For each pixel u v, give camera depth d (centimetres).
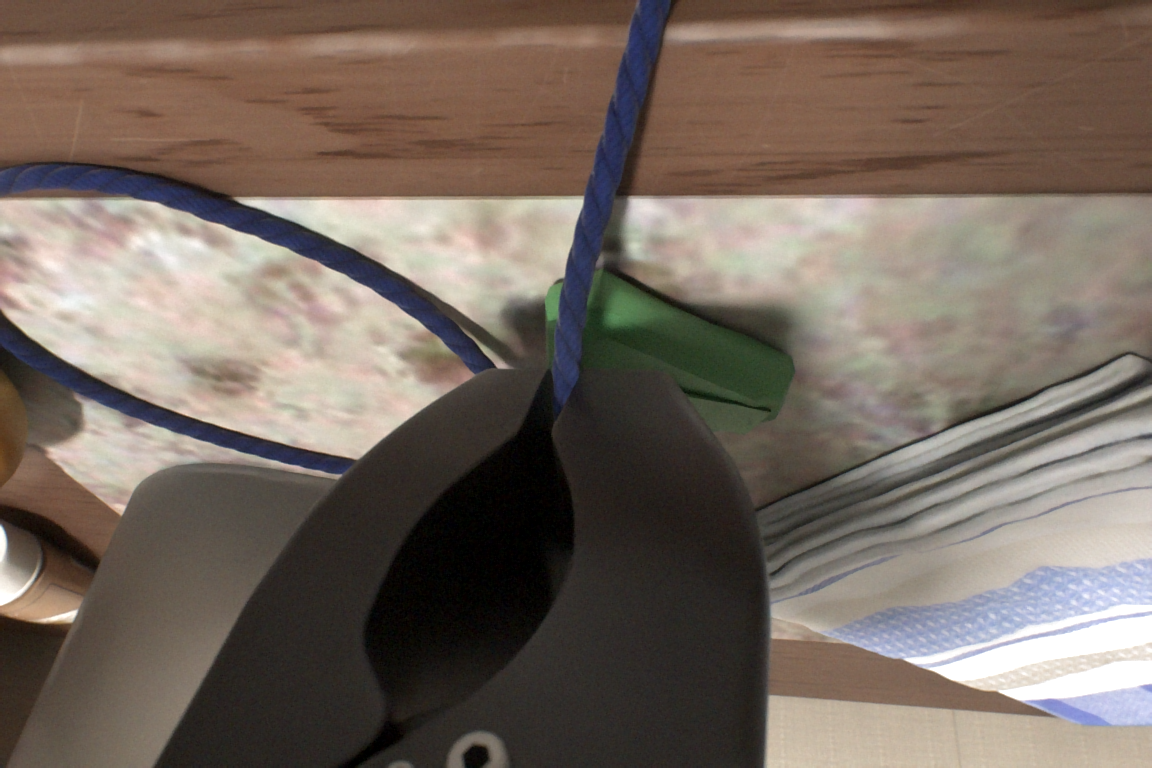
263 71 14.6
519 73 14.0
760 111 14.2
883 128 14.2
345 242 17.9
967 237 15.9
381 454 13.2
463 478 12.5
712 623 9.7
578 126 14.8
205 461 27.6
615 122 13.4
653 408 13.9
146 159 16.6
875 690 41.7
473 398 14.7
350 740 9.0
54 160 16.9
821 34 12.9
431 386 22.3
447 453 13.0
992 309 17.5
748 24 13.1
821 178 15.2
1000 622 28.3
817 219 15.9
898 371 19.6
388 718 9.3
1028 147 14.2
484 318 19.6
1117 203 14.9
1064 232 15.5
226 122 15.6
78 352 22.7
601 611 10.0
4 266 19.9
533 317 19.3
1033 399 19.5
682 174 15.5
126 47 14.6
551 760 8.6
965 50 12.9
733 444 23.1
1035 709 41.5
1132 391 17.5
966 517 20.5
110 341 22.1
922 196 15.2
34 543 33.8
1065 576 25.1
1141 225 15.2
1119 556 22.7
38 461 29.3
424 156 15.8
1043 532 22.8
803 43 13.1
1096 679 32.3
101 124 16.0
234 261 18.8
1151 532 21.5
